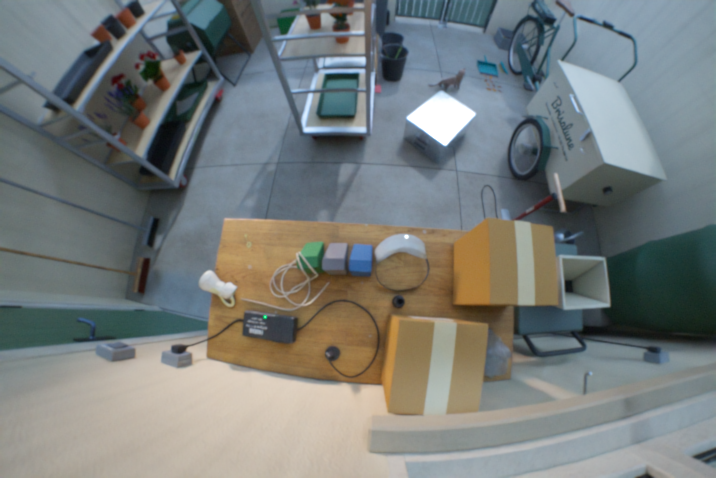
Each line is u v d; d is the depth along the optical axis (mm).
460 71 1821
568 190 1260
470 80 2074
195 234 1703
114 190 1425
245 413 374
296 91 1312
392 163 1808
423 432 304
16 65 602
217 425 309
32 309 601
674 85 826
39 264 875
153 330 891
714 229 549
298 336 676
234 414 360
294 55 1070
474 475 263
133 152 1156
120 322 856
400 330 450
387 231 752
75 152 1018
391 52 1905
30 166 783
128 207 1590
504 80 2092
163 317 1281
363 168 1801
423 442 300
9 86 507
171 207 1777
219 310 697
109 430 203
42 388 218
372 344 667
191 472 190
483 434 297
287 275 723
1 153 631
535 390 509
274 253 742
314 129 1671
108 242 1407
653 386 292
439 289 703
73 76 842
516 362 832
